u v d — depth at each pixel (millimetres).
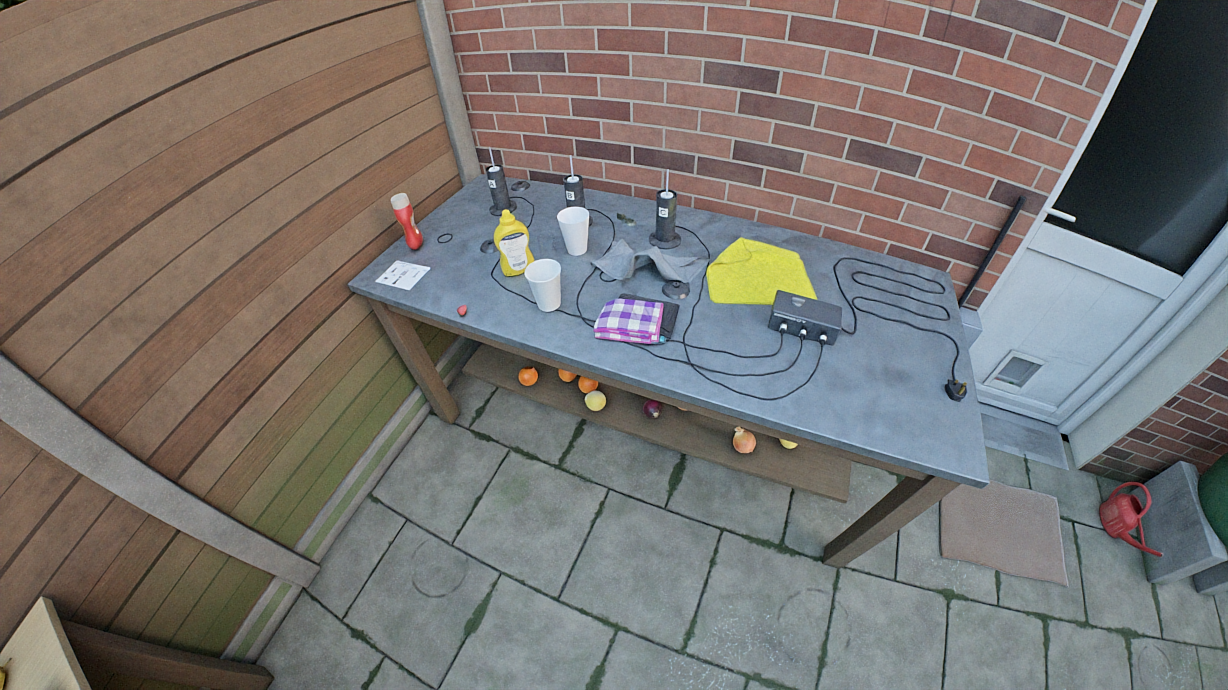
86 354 588
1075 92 699
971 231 1072
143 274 680
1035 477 1449
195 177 737
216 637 949
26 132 393
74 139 476
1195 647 823
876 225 1207
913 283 1122
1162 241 917
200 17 613
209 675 823
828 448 898
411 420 1728
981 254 1101
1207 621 861
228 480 978
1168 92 675
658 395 1011
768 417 848
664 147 1326
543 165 1560
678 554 1400
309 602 1251
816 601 1254
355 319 1335
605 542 1439
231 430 971
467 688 1105
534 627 1243
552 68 1262
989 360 1577
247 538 1028
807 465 1409
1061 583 1131
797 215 1304
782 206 1305
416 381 1590
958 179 996
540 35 1190
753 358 954
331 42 935
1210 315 877
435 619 1249
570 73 1254
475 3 1171
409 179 1386
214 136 747
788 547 1389
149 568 754
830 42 914
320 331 1209
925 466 750
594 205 1428
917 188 1071
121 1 459
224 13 656
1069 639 1000
